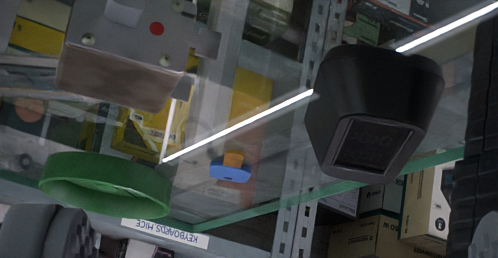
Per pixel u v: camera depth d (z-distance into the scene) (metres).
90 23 0.312
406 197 1.816
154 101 0.349
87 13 0.312
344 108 0.334
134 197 0.597
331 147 0.370
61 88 0.351
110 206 0.601
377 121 0.337
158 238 1.365
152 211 0.589
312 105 0.377
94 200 0.599
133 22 0.312
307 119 0.395
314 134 0.389
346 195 1.743
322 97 0.355
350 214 1.744
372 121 0.339
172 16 0.322
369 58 0.332
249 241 1.964
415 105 0.331
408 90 0.331
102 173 0.524
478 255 0.142
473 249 0.146
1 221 1.293
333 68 0.336
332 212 1.726
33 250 0.119
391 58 0.333
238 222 1.958
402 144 0.358
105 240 1.443
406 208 1.805
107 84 0.339
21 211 0.127
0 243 0.121
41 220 0.125
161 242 1.387
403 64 0.332
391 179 0.398
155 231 1.363
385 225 1.883
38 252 0.119
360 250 1.902
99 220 1.319
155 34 0.319
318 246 2.059
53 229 0.124
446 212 1.751
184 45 0.321
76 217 0.129
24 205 0.129
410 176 1.824
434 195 1.745
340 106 0.336
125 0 0.302
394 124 0.337
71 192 0.590
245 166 0.507
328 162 0.392
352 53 0.333
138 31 0.317
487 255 0.139
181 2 0.324
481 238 0.140
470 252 0.147
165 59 0.317
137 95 0.345
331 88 0.339
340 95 0.335
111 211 0.600
